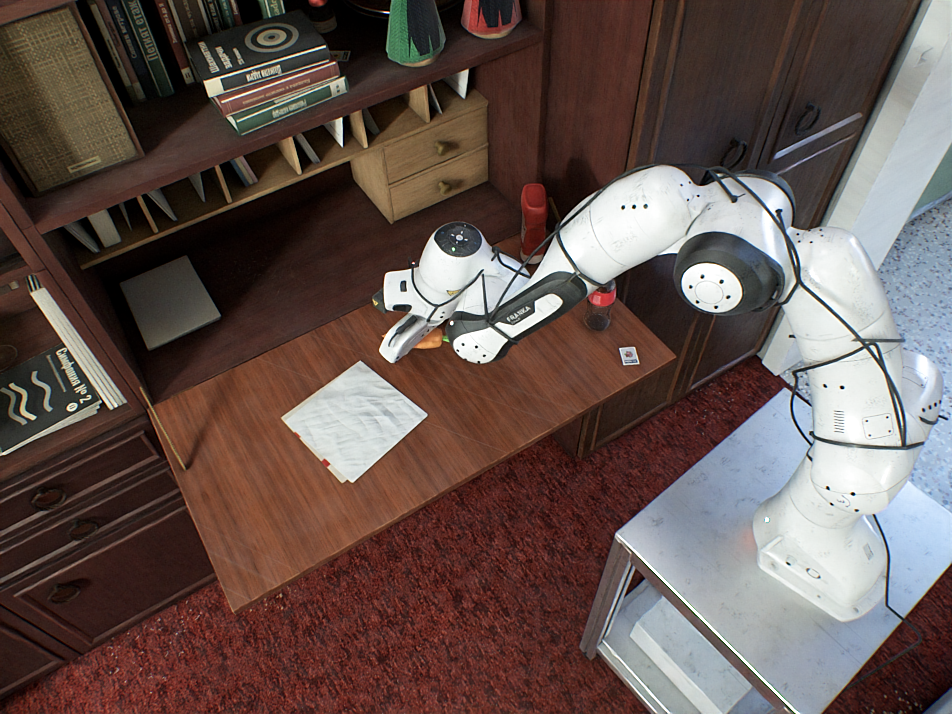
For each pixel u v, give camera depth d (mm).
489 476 2091
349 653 1809
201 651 1825
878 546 1117
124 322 1487
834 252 799
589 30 1178
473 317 1065
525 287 1000
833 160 1634
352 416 1325
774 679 1079
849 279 801
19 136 966
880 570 1113
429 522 2013
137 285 1538
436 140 1536
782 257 816
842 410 879
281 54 1076
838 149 1610
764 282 800
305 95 1123
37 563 1449
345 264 1562
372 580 1920
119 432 1339
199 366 1411
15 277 1040
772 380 2251
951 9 1345
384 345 1246
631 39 1102
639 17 1066
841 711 1683
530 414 1316
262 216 1664
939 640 1768
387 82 1178
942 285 2457
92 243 1294
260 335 1452
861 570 1097
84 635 1720
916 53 1402
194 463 1281
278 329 1460
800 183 1623
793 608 1141
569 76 1282
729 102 1264
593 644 1668
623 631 1670
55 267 1064
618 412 1964
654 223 870
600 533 1974
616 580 1342
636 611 1697
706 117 1258
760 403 2202
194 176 1367
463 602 1875
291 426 1317
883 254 2029
